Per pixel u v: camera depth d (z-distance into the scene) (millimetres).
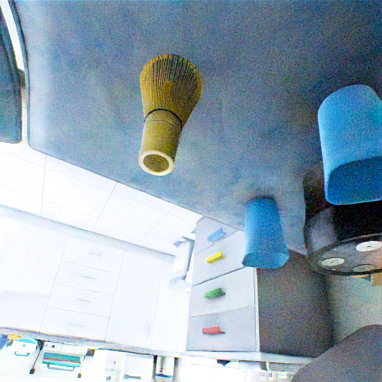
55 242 1962
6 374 1932
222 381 1674
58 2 204
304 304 1083
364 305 1055
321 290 1179
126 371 1901
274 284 1034
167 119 209
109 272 2091
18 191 1730
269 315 960
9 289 1696
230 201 422
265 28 204
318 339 1052
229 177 370
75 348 1887
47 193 1724
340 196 244
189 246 2097
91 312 1916
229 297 1107
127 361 1931
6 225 1824
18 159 1428
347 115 216
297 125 284
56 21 213
